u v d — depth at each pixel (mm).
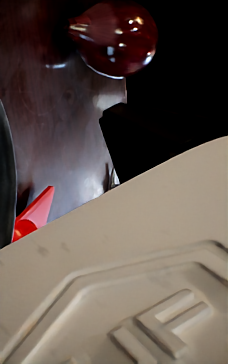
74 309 103
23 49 490
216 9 1443
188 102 1590
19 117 500
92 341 96
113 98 629
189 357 88
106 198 127
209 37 1488
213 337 90
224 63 1505
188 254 105
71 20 518
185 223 112
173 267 104
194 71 1546
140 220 117
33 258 117
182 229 111
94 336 97
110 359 92
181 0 1466
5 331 102
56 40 527
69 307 103
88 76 580
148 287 103
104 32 518
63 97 550
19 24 481
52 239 120
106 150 634
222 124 1618
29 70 501
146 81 1612
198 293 98
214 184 120
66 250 116
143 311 98
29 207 517
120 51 521
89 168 610
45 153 540
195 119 1642
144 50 528
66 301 104
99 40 519
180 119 1660
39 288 109
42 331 100
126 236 114
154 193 123
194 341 90
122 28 517
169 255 108
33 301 106
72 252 115
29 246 121
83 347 96
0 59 468
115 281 105
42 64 515
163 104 1621
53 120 543
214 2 1437
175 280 102
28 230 507
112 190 129
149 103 1636
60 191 571
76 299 104
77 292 105
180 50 1534
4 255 121
